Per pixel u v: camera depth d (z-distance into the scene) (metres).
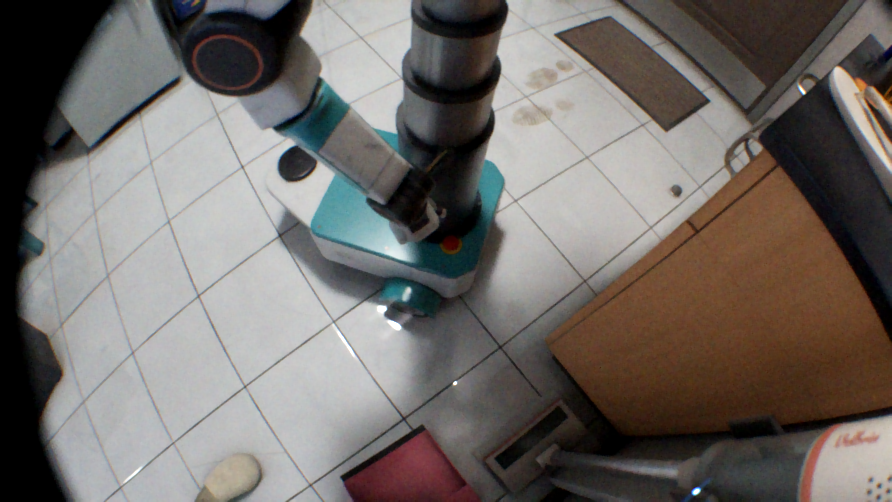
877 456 0.165
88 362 0.866
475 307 1.140
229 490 0.821
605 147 1.382
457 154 0.665
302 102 0.338
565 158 1.338
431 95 0.547
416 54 0.509
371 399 1.023
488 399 1.071
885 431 0.172
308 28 1.379
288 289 1.070
